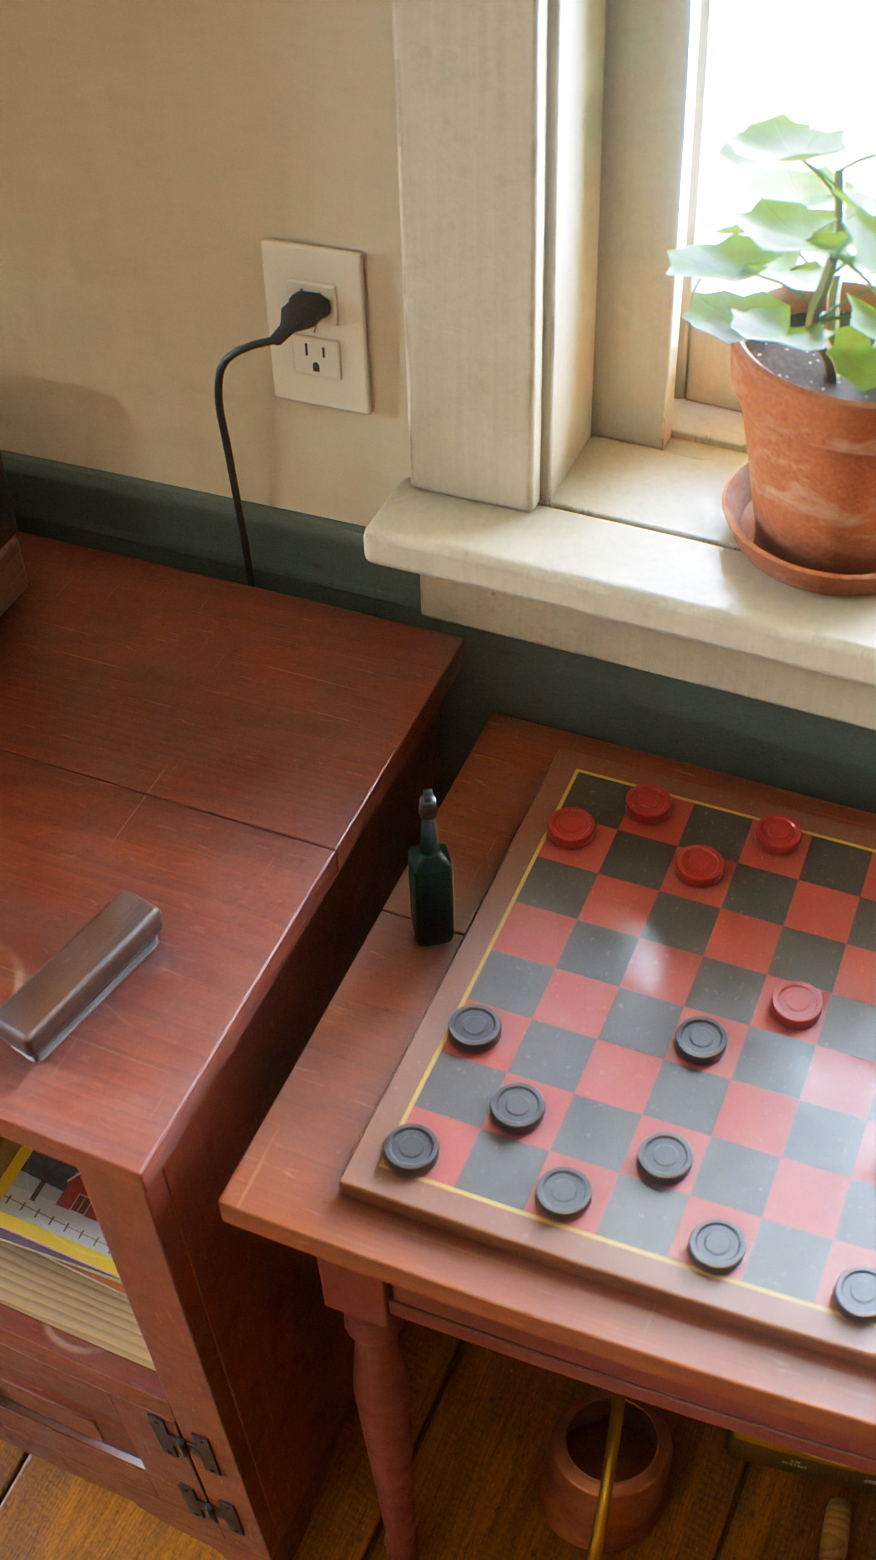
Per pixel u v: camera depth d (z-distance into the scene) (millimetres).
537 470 992
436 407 978
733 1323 788
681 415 1089
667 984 931
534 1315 800
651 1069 889
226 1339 1051
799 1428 863
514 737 1102
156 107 925
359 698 1043
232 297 1004
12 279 1062
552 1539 1397
